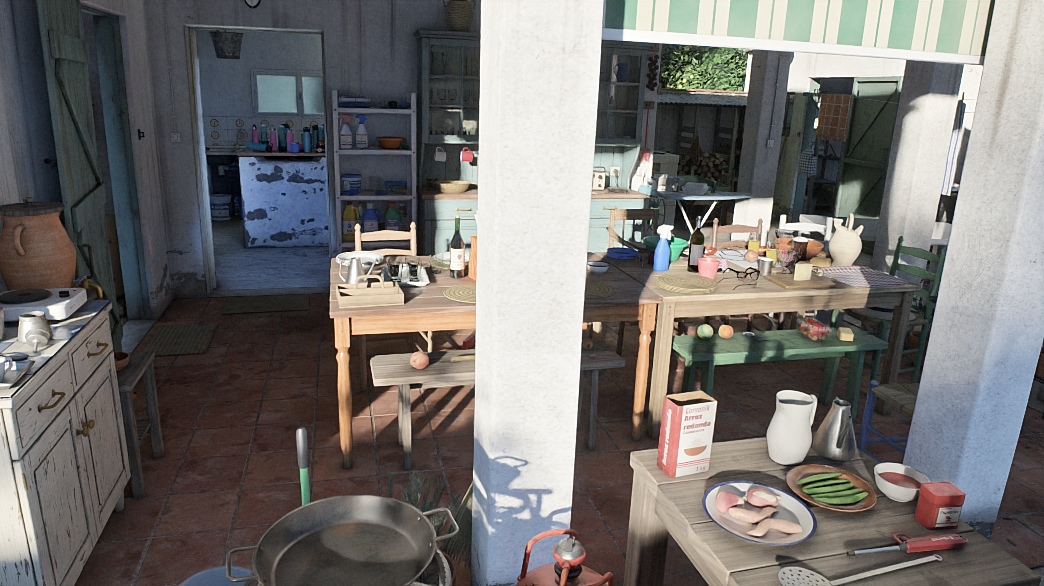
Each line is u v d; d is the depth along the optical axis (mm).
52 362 1974
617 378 4139
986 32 2195
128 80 4435
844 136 6562
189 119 5037
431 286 3222
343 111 4940
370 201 5528
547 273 1730
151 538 2525
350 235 5241
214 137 8666
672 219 6932
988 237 2175
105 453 2421
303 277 6074
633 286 3346
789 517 1491
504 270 1698
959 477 2319
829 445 1750
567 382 1829
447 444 3294
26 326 2053
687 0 1920
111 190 5032
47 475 1941
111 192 5036
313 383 3914
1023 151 2047
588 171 1683
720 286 3402
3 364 1768
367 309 2854
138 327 4693
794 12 2010
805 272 3494
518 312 1738
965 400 2279
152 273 4793
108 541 2496
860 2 2054
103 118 4893
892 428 3605
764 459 1745
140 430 2936
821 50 2063
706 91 10146
